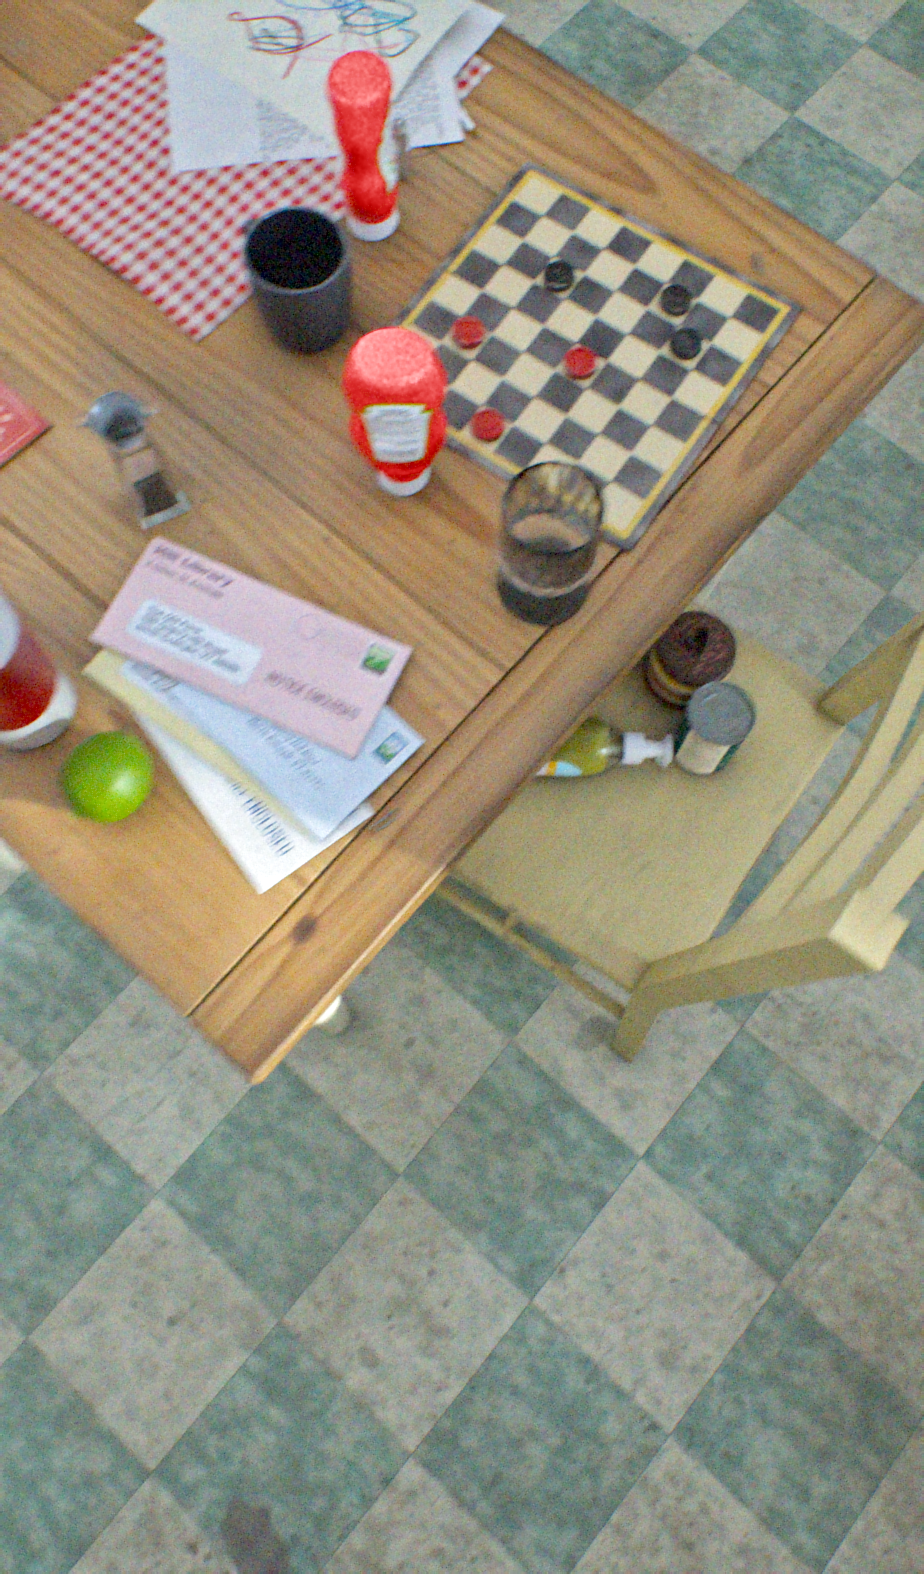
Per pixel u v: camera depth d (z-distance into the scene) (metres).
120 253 1.037
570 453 0.976
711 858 1.169
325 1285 1.463
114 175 1.073
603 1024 1.564
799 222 1.058
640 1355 1.436
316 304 0.944
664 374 1.001
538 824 1.181
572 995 1.576
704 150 2.046
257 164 1.076
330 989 0.837
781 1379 1.427
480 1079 1.541
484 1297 1.458
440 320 1.019
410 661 0.920
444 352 1.009
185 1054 1.553
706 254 1.046
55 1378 1.430
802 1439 1.406
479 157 1.082
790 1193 1.496
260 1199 1.495
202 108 1.096
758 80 2.098
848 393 0.999
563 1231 1.482
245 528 0.959
